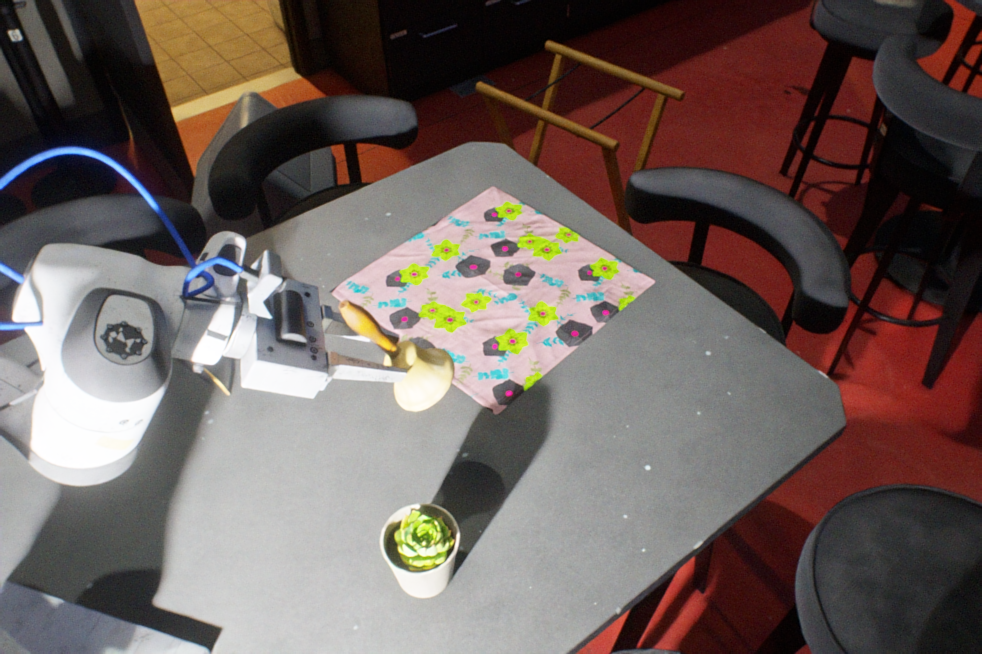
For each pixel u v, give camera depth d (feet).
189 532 3.358
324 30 12.325
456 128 11.589
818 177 10.661
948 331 7.664
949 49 13.047
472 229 4.715
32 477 3.556
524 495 3.463
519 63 12.891
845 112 11.765
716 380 3.898
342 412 3.789
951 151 6.539
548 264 4.493
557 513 3.400
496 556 3.265
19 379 2.425
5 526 3.387
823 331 4.604
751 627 6.452
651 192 5.186
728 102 11.995
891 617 3.847
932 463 7.516
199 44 13.470
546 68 12.769
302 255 4.577
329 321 2.897
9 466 3.598
